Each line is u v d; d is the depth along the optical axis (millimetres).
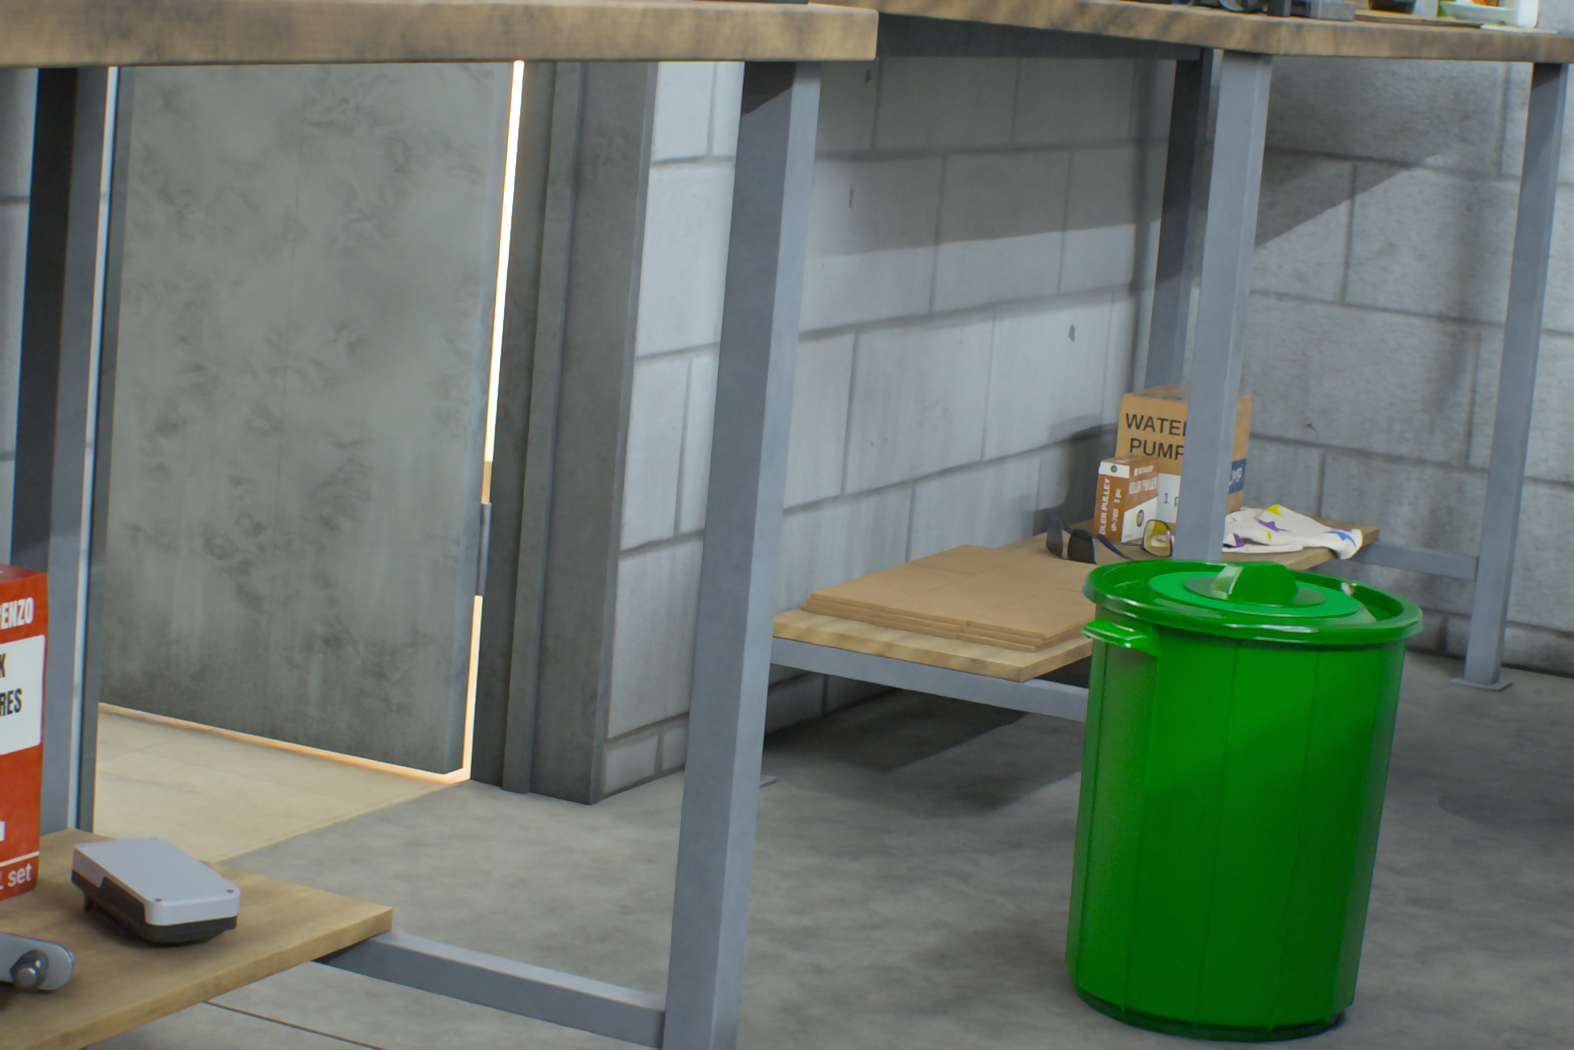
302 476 3779
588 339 3664
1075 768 4082
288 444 3782
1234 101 3520
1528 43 4302
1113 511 4500
